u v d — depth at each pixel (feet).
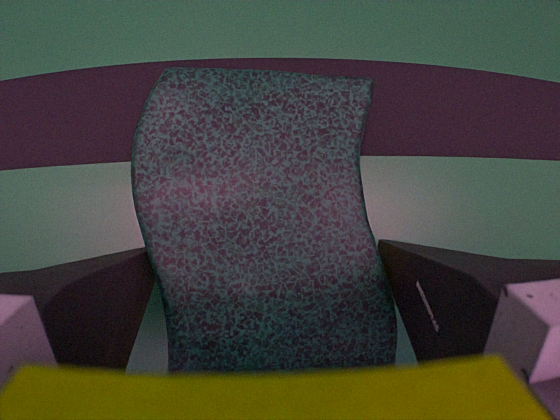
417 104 0.398
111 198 0.367
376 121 0.392
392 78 0.398
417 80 0.400
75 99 0.372
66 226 0.361
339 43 0.398
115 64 0.379
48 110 0.369
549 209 0.401
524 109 0.409
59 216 0.362
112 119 0.373
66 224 0.362
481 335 0.167
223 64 0.386
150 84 0.379
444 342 0.209
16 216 0.358
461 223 0.391
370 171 0.388
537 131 0.408
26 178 0.362
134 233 0.366
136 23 0.384
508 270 0.183
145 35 0.384
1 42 0.371
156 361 0.357
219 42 0.389
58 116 0.369
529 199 0.400
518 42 0.419
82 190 0.366
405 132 0.394
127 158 0.371
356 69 0.396
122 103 0.375
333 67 0.394
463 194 0.394
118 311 0.245
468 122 0.401
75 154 0.367
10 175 0.361
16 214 0.358
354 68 0.396
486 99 0.406
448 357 0.202
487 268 0.193
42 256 0.357
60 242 0.360
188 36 0.387
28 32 0.375
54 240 0.359
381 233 0.383
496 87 0.408
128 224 0.366
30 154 0.364
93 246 0.362
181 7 0.389
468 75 0.407
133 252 0.301
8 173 0.361
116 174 0.370
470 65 0.409
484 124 0.402
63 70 0.374
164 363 0.358
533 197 0.401
